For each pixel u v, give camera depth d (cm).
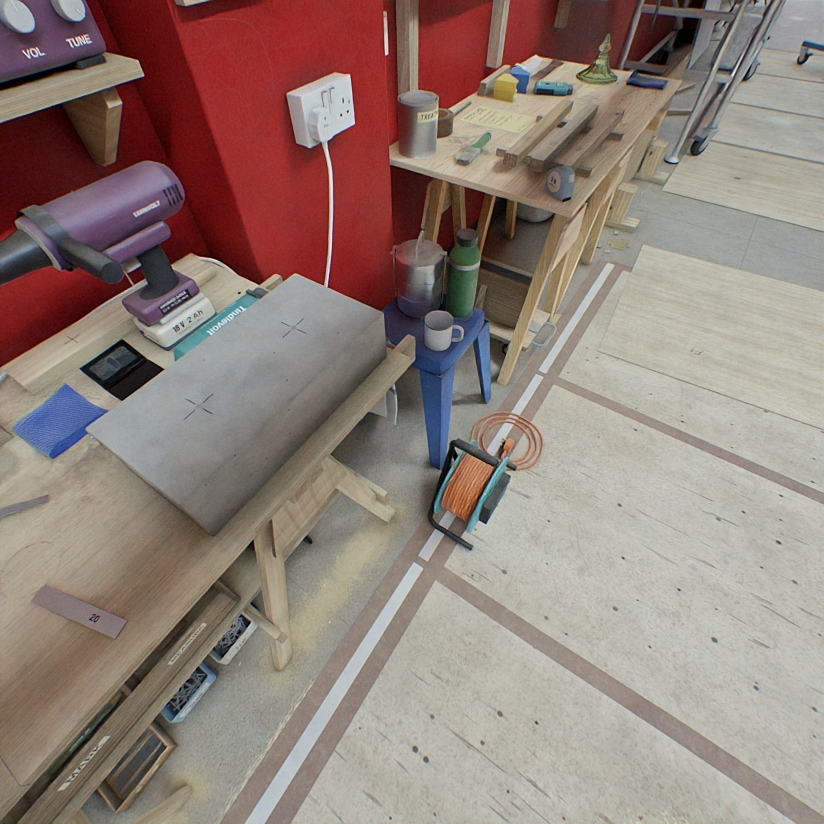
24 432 63.7
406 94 113.8
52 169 68.4
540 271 137.8
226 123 70.8
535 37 185.0
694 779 96.6
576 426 155.4
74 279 78.1
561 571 124.5
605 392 164.8
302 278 70.5
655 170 260.2
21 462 61.4
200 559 52.7
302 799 95.3
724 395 163.0
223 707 105.9
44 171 67.7
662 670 109.3
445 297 130.7
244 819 93.5
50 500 57.7
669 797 94.8
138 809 94.9
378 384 69.4
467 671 109.8
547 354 177.3
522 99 146.3
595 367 172.7
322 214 99.3
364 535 131.9
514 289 156.9
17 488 58.9
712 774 97.1
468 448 109.0
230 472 51.0
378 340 67.7
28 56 50.4
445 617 117.5
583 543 129.4
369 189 109.5
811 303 194.2
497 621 116.7
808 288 200.7
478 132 130.0
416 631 115.5
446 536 131.2
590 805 94.2
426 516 135.2
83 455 62.0
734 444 149.9
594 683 107.8
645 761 98.6
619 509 135.9
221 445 50.9
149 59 66.4
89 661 46.2
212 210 85.6
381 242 125.0
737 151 289.6
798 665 109.6
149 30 62.2
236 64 67.9
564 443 151.0
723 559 126.0
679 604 118.7
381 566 126.2
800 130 309.6
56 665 46.0
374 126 100.7
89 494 58.2
